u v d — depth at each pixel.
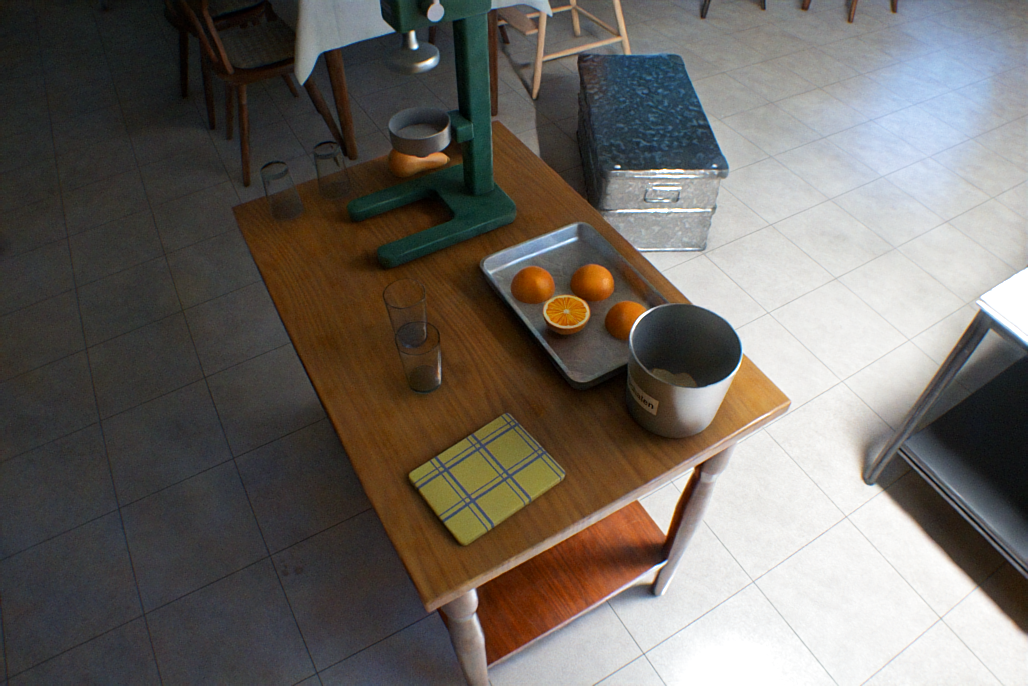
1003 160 2.853
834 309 2.243
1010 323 1.255
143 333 2.174
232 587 1.628
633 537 1.490
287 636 1.553
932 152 2.877
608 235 1.257
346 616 1.588
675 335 1.005
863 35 3.644
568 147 2.846
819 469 1.847
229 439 1.911
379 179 1.371
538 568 1.445
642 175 2.163
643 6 3.817
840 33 3.650
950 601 1.593
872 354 2.115
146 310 2.243
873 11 3.875
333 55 2.428
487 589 1.414
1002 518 1.492
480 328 1.108
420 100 3.104
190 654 1.517
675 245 2.405
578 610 1.385
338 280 1.181
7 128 3.044
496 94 2.931
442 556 0.858
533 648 1.543
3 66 3.475
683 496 1.268
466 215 1.244
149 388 2.027
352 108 3.067
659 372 1.018
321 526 1.741
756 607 1.599
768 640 1.546
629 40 3.518
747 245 2.449
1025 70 3.434
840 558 1.676
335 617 1.586
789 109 3.080
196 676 1.485
